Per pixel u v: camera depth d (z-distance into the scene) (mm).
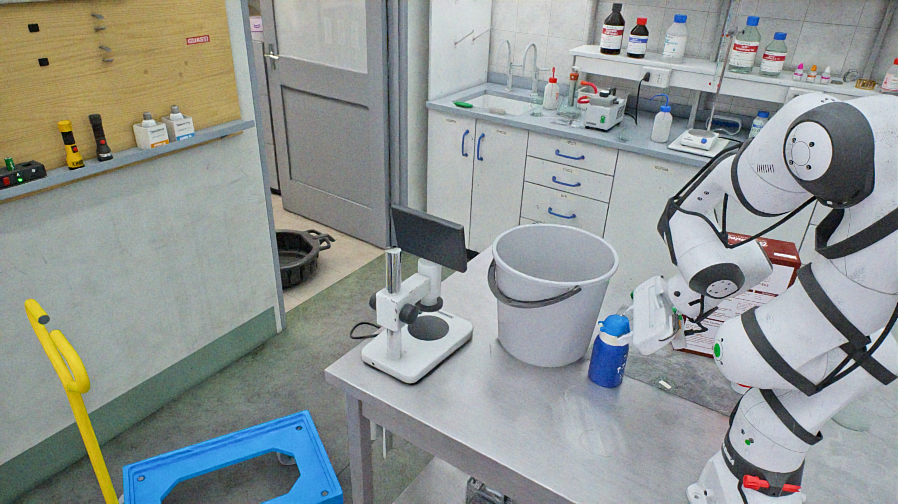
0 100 1605
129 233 2043
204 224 2289
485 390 1279
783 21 2636
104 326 2068
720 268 1020
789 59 2679
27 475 1994
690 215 1074
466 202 3271
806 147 684
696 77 2698
